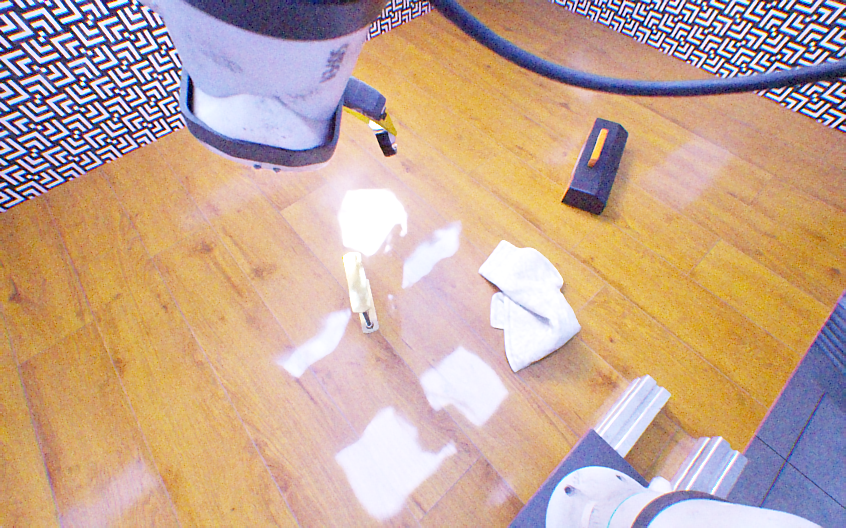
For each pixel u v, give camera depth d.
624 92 0.152
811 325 0.599
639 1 0.983
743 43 0.872
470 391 0.557
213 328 0.619
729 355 0.577
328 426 0.536
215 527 0.477
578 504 0.405
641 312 0.617
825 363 1.293
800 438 1.244
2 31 0.597
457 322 0.615
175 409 0.553
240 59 0.148
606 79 0.152
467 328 0.609
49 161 0.757
